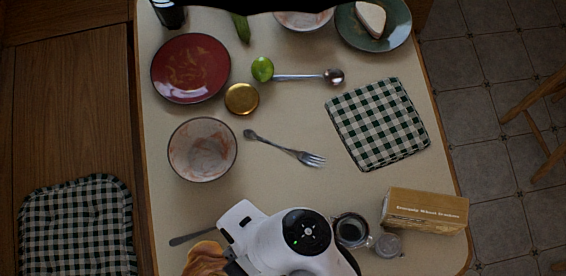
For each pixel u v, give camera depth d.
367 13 1.414
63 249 1.510
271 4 0.410
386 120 1.351
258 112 1.364
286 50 1.423
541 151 2.115
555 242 1.986
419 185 1.299
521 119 2.163
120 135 1.664
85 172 1.623
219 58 1.403
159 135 1.345
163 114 1.364
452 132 2.145
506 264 1.962
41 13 1.826
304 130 1.348
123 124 1.676
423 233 1.259
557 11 2.349
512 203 2.043
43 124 1.679
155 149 1.333
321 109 1.366
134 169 1.630
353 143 1.331
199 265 1.192
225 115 1.362
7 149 1.650
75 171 1.624
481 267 1.961
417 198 1.175
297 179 1.306
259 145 1.335
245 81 1.394
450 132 2.145
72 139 1.660
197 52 1.414
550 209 2.032
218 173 1.279
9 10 1.836
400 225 1.237
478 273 1.954
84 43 1.779
